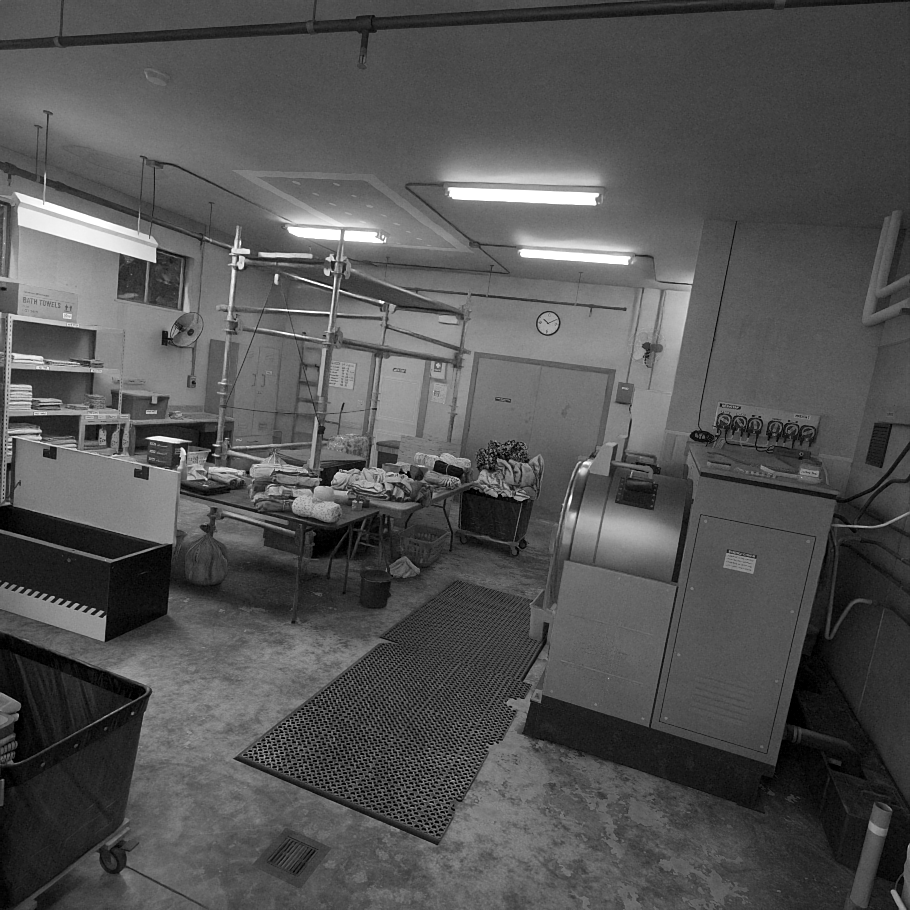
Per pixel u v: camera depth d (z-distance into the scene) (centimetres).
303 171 491.7
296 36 282.8
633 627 301.7
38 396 615.4
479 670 387.5
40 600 369.9
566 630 313.2
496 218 550.8
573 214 504.2
